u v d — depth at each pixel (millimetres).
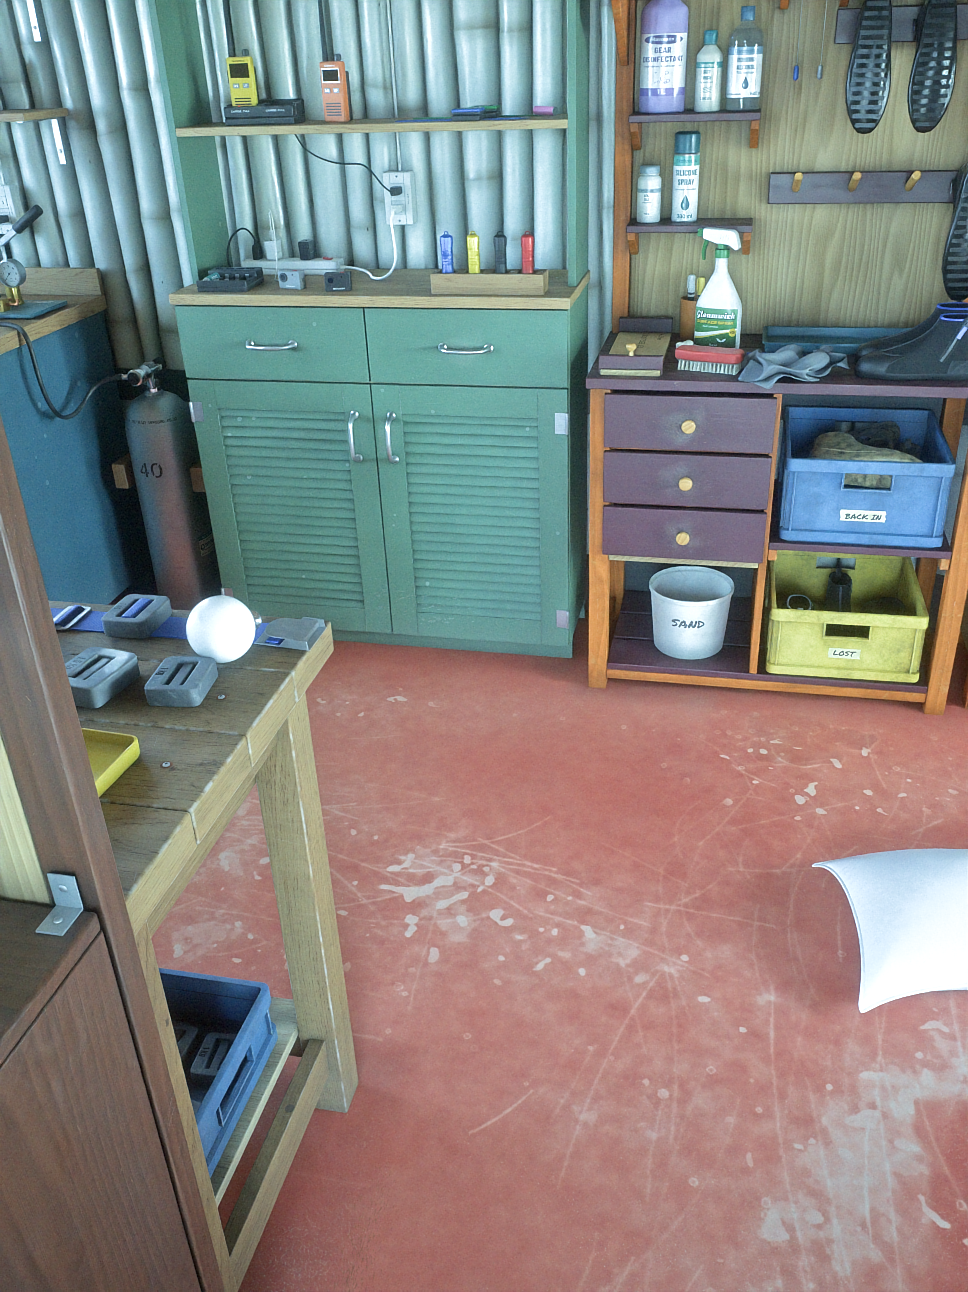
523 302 2472
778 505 2672
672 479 2493
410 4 2558
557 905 2120
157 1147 1034
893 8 2317
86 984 893
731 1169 1618
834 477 2442
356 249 2847
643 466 2492
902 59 2376
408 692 2830
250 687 1267
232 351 2683
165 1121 1039
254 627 1308
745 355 2543
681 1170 1619
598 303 2803
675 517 2535
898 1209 1555
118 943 932
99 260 3010
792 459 2436
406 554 2850
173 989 1617
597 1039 1835
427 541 2832
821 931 2035
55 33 2749
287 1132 1524
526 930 2064
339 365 2642
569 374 2554
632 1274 1487
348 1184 1618
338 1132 1696
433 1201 1590
